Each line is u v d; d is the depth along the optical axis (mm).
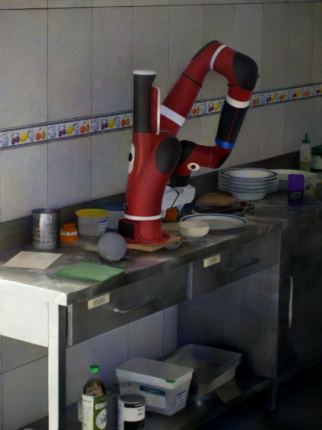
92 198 4456
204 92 5015
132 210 4098
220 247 4226
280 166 5622
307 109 5832
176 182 4439
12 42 3966
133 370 4410
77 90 4292
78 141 4338
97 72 4377
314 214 4825
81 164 4371
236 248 4384
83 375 4563
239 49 5209
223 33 5079
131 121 4602
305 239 4934
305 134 5851
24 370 4256
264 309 4768
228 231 4394
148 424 4282
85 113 4350
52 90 4174
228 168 5218
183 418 4346
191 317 4990
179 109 4253
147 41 4616
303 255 4939
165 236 4157
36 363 4309
